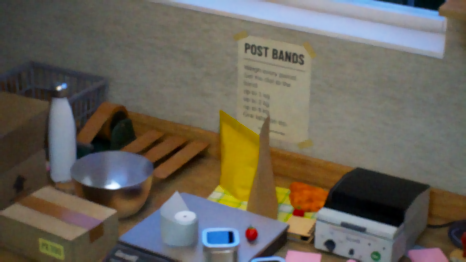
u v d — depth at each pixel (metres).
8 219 2.359
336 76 2.590
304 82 2.641
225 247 2.229
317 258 2.367
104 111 2.818
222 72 2.758
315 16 2.653
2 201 2.479
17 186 2.522
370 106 2.572
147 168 2.603
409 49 2.466
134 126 2.952
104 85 2.916
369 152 2.621
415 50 2.459
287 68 2.651
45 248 2.320
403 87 2.509
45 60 3.057
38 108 2.589
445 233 2.501
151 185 2.700
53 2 2.963
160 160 2.834
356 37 2.524
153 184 2.706
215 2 2.745
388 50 2.494
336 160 2.678
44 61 3.061
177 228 2.304
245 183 2.612
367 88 2.559
